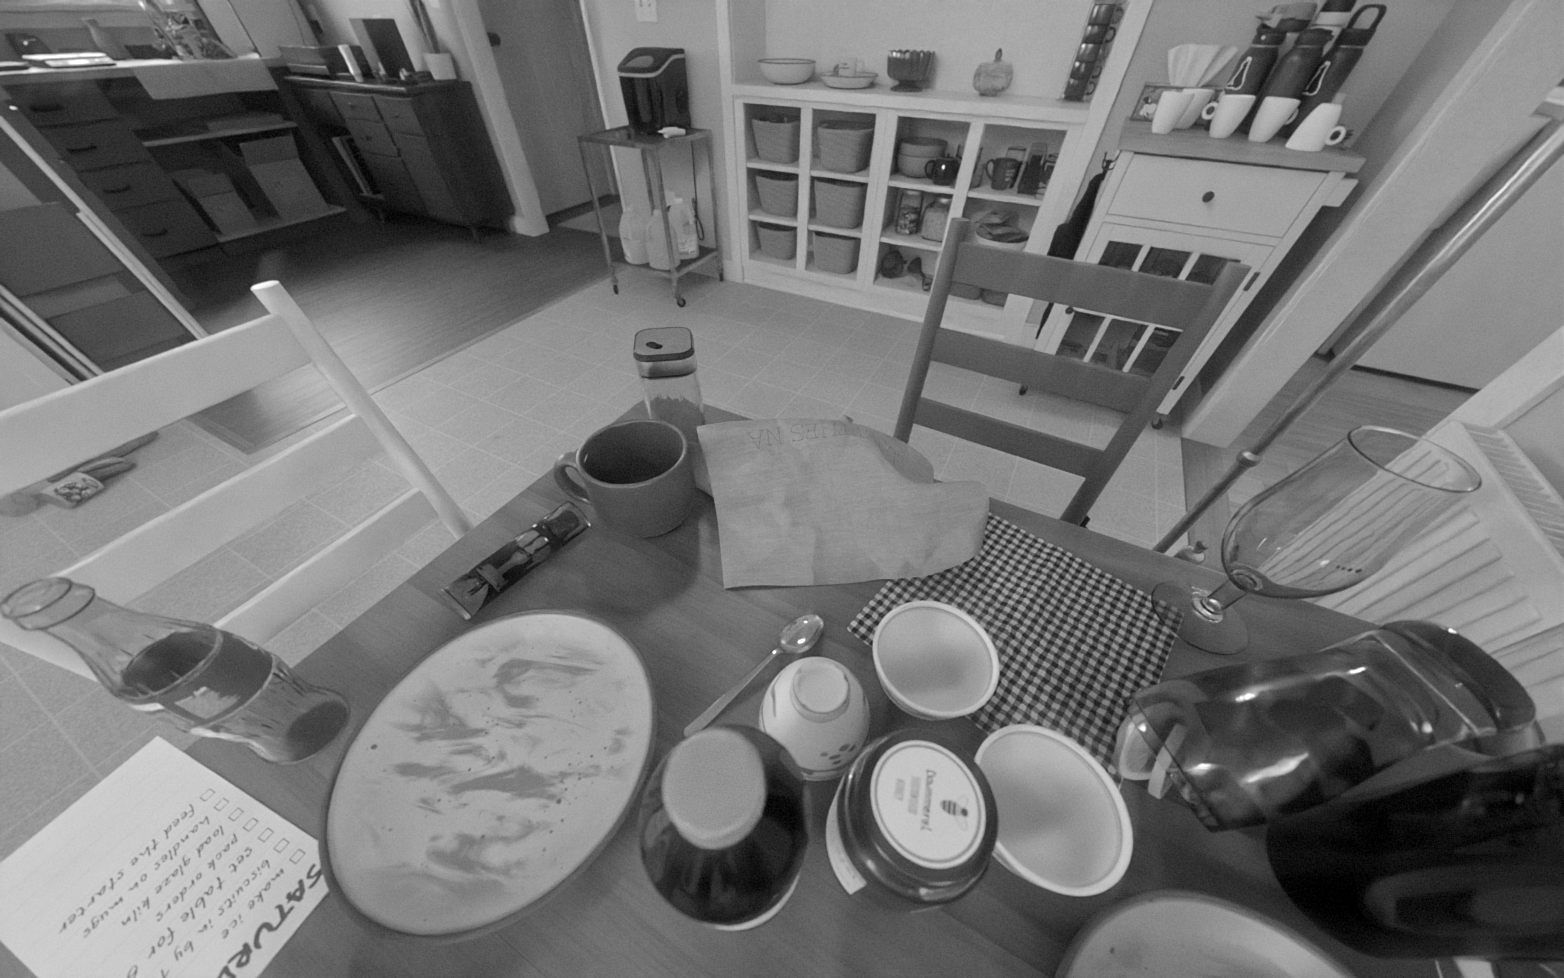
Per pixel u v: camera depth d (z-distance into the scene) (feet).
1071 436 5.952
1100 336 5.694
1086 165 5.801
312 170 10.762
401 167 9.582
